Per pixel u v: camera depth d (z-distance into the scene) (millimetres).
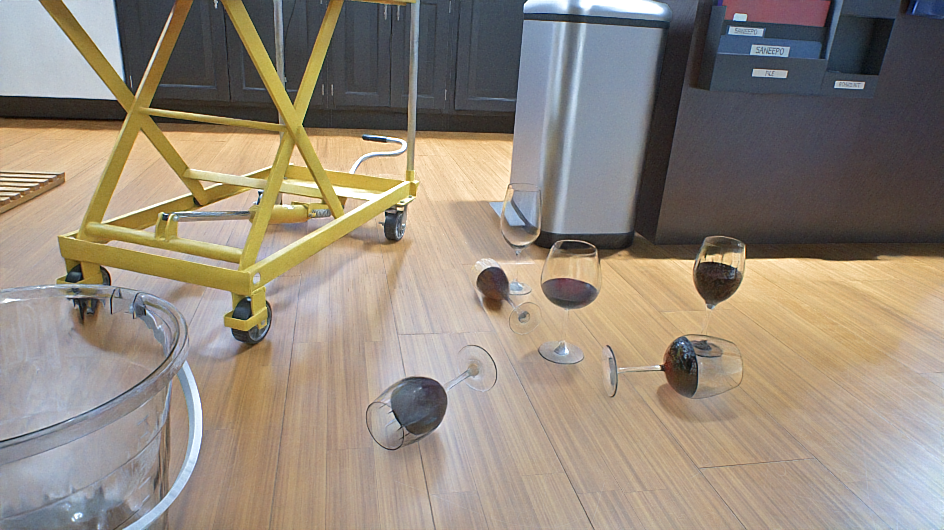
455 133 3319
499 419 966
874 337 1322
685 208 1778
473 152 2879
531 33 1716
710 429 977
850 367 1193
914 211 1938
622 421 981
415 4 1556
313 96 3065
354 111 3221
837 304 1476
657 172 1776
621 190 1677
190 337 1140
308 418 938
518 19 3119
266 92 3017
